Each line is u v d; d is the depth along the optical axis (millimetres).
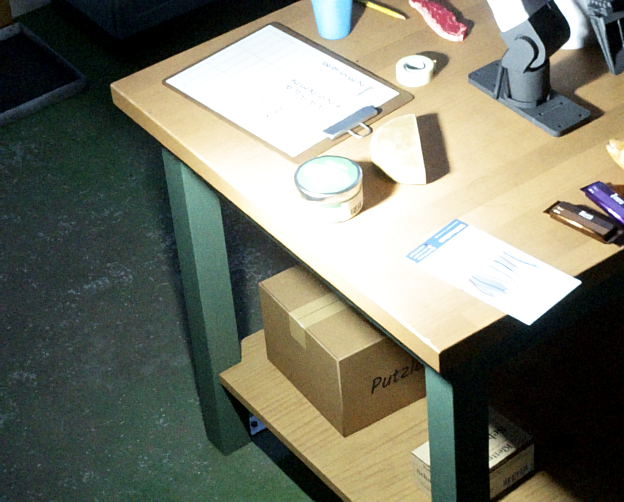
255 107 2604
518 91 2529
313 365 2852
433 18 2748
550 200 2381
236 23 4259
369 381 2824
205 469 3101
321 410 2901
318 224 2381
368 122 2553
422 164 2417
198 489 3065
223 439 3096
